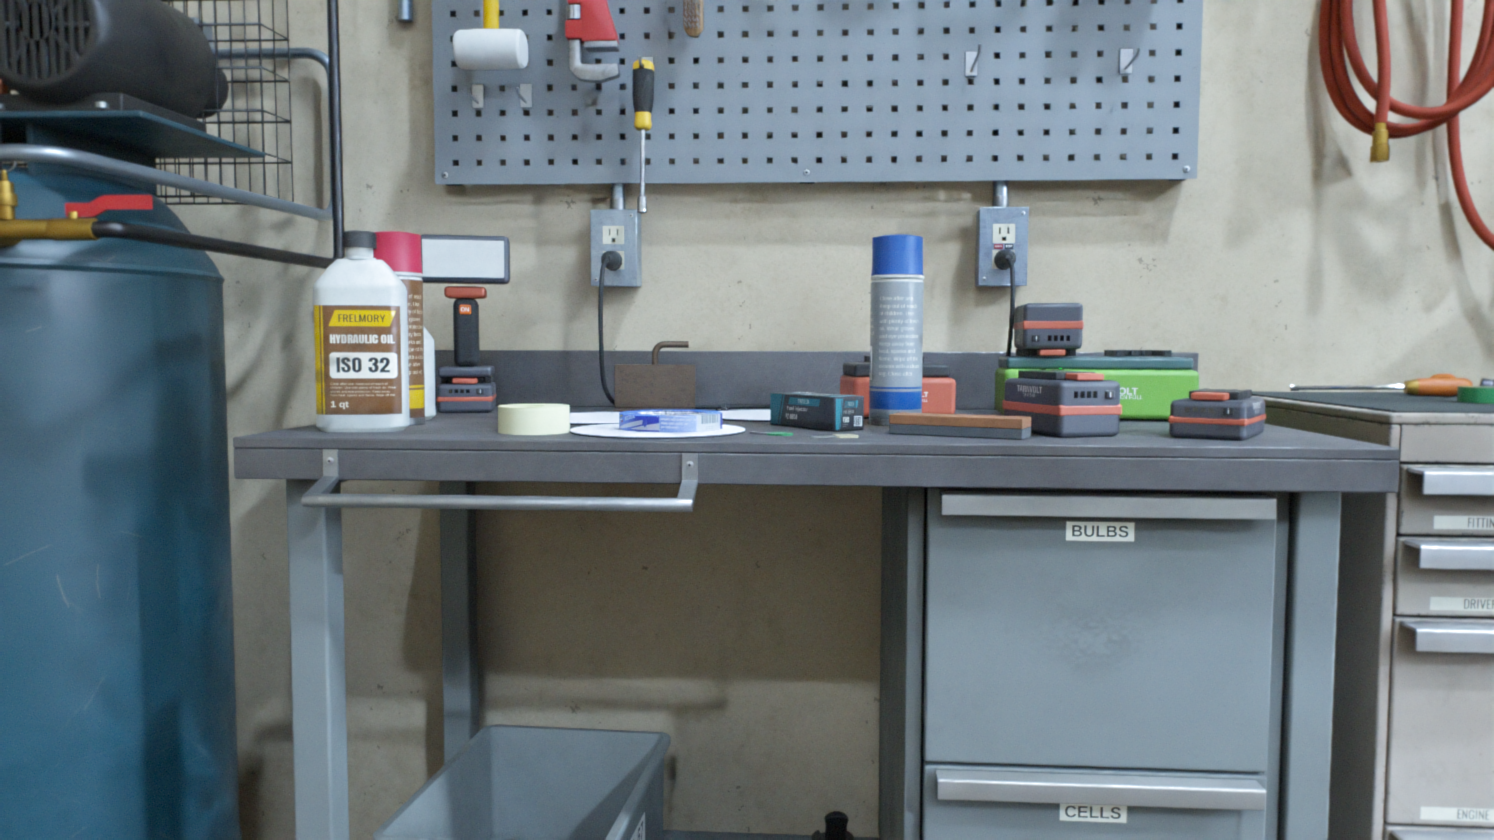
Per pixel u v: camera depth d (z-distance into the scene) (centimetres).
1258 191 165.4
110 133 135.7
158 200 146.2
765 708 176.6
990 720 115.8
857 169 164.8
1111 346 168.6
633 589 176.7
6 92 139.8
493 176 168.8
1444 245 164.1
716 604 175.9
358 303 120.5
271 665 182.0
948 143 163.6
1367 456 107.0
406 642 180.1
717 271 172.1
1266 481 107.9
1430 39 162.1
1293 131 164.4
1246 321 166.9
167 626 138.6
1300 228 165.4
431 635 179.7
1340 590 127.4
